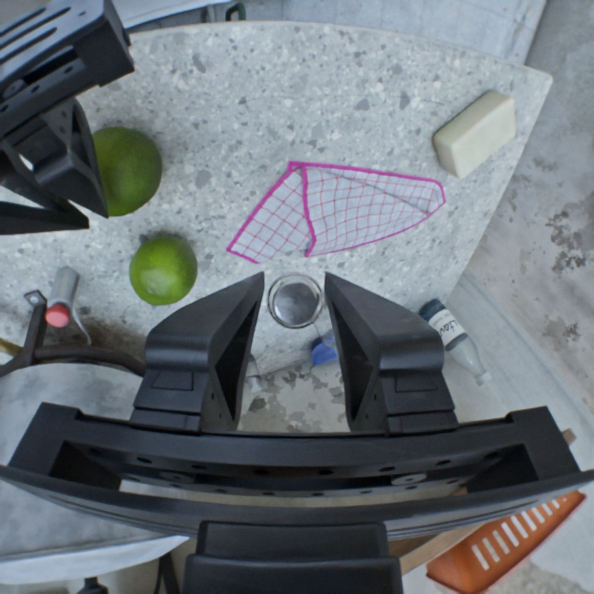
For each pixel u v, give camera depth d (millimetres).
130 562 177
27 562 118
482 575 229
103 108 175
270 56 191
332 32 188
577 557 319
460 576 243
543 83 275
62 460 56
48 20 59
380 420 70
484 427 64
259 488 74
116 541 157
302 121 246
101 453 63
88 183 112
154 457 58
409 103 260
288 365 609
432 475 74
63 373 224
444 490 440
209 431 66
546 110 1028
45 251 237
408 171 334
